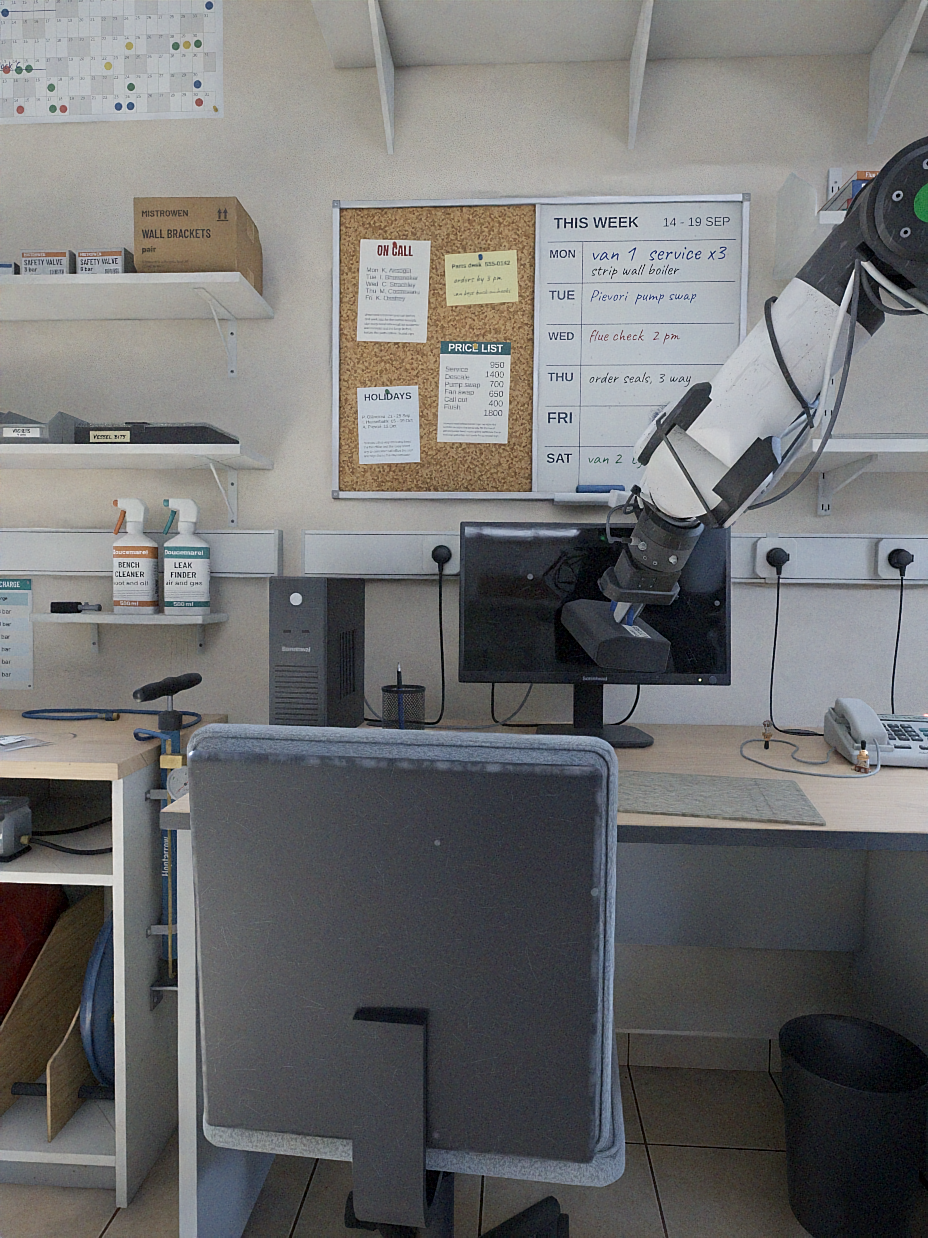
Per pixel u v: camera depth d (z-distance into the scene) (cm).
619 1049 175.7
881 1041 140.4
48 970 157.7
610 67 167.0
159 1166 144.2
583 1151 78.2
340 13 153.7
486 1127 79.2
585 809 73.7
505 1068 78.1
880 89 158.7
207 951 80.6
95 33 172.7
